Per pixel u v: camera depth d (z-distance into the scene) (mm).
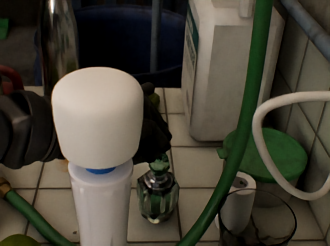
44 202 613
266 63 650
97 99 287
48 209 602
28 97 366
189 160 704
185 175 674
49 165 679
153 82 988
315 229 594
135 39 1384
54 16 703
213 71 652
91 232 358
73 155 308
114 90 295
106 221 349
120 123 292
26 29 3091
